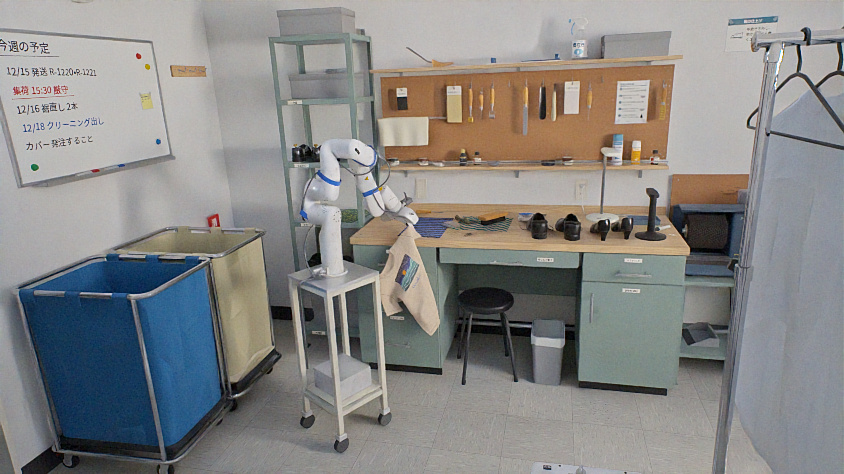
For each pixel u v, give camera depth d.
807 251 1.139
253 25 3.346
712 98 2.888
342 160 3.170
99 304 2.156
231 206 3.739
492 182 3.279
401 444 2.523
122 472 2.428
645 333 2.661
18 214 2.283
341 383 2.469
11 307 2.267
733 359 1.247
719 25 2.790
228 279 2.646
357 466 2.393
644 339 2.670
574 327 3.232
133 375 2.231
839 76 2.738
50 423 2.358
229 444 2.577
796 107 1.191
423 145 3.289
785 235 1.230
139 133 2.895
